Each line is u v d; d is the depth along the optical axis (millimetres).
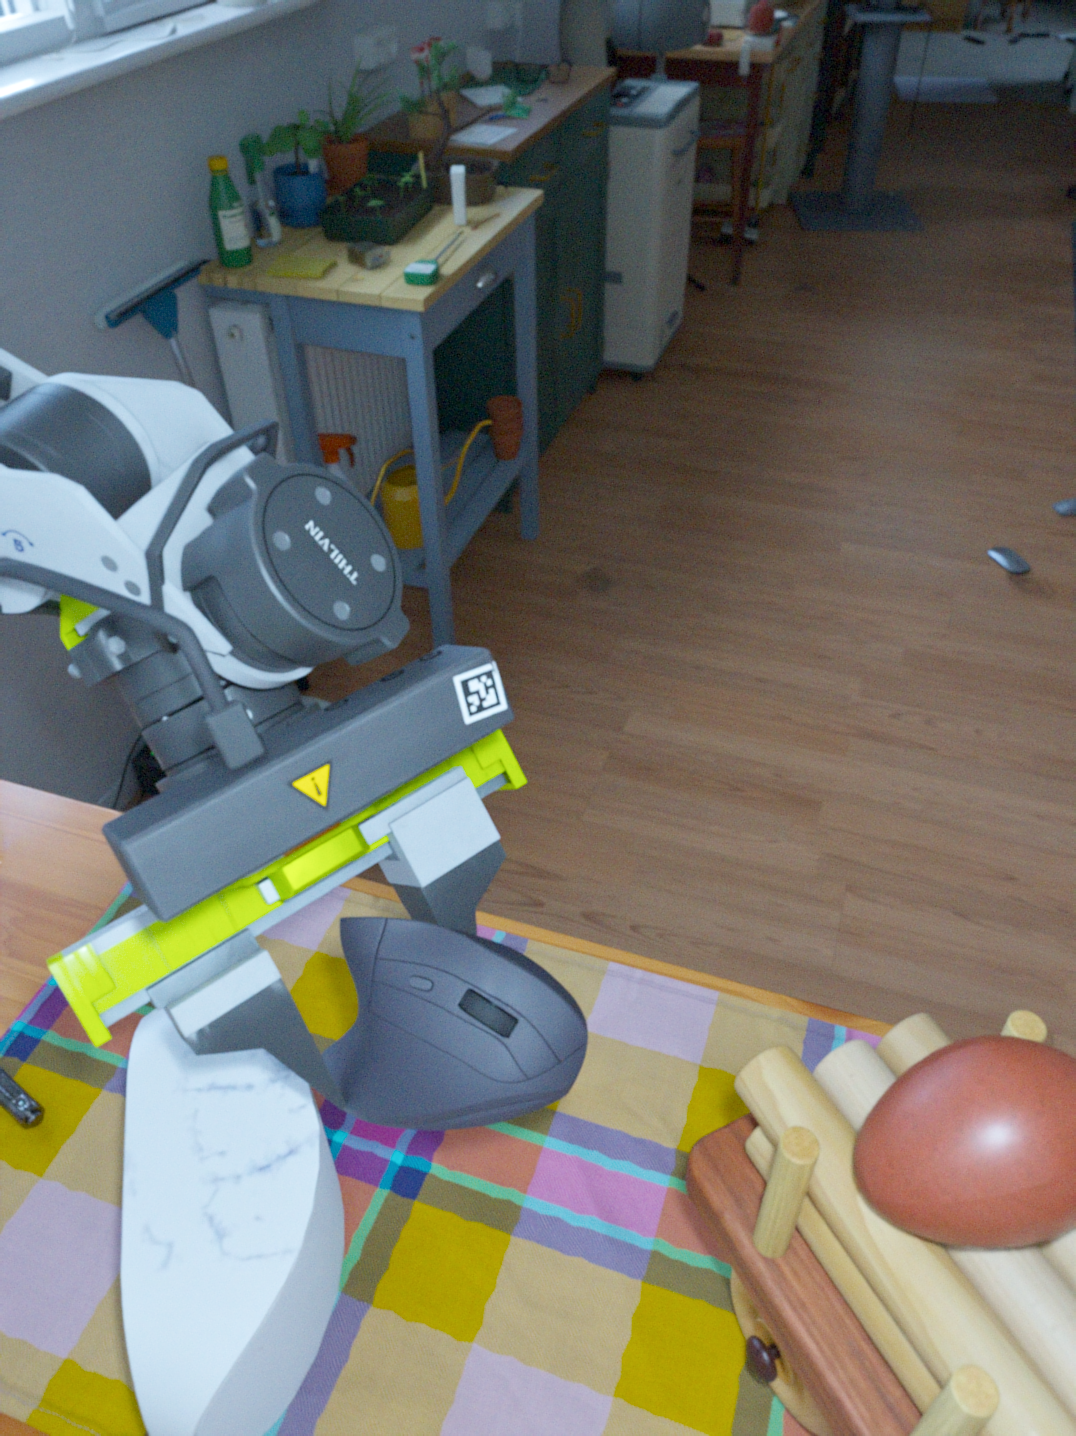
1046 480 2882
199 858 302
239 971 383
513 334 2481
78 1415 451
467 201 2123
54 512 330
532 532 2691
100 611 386
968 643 2372
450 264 1896
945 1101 320
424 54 2207
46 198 1570
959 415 3165
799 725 2184
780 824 1986
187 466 367
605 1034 580
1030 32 7063
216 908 392
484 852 430
